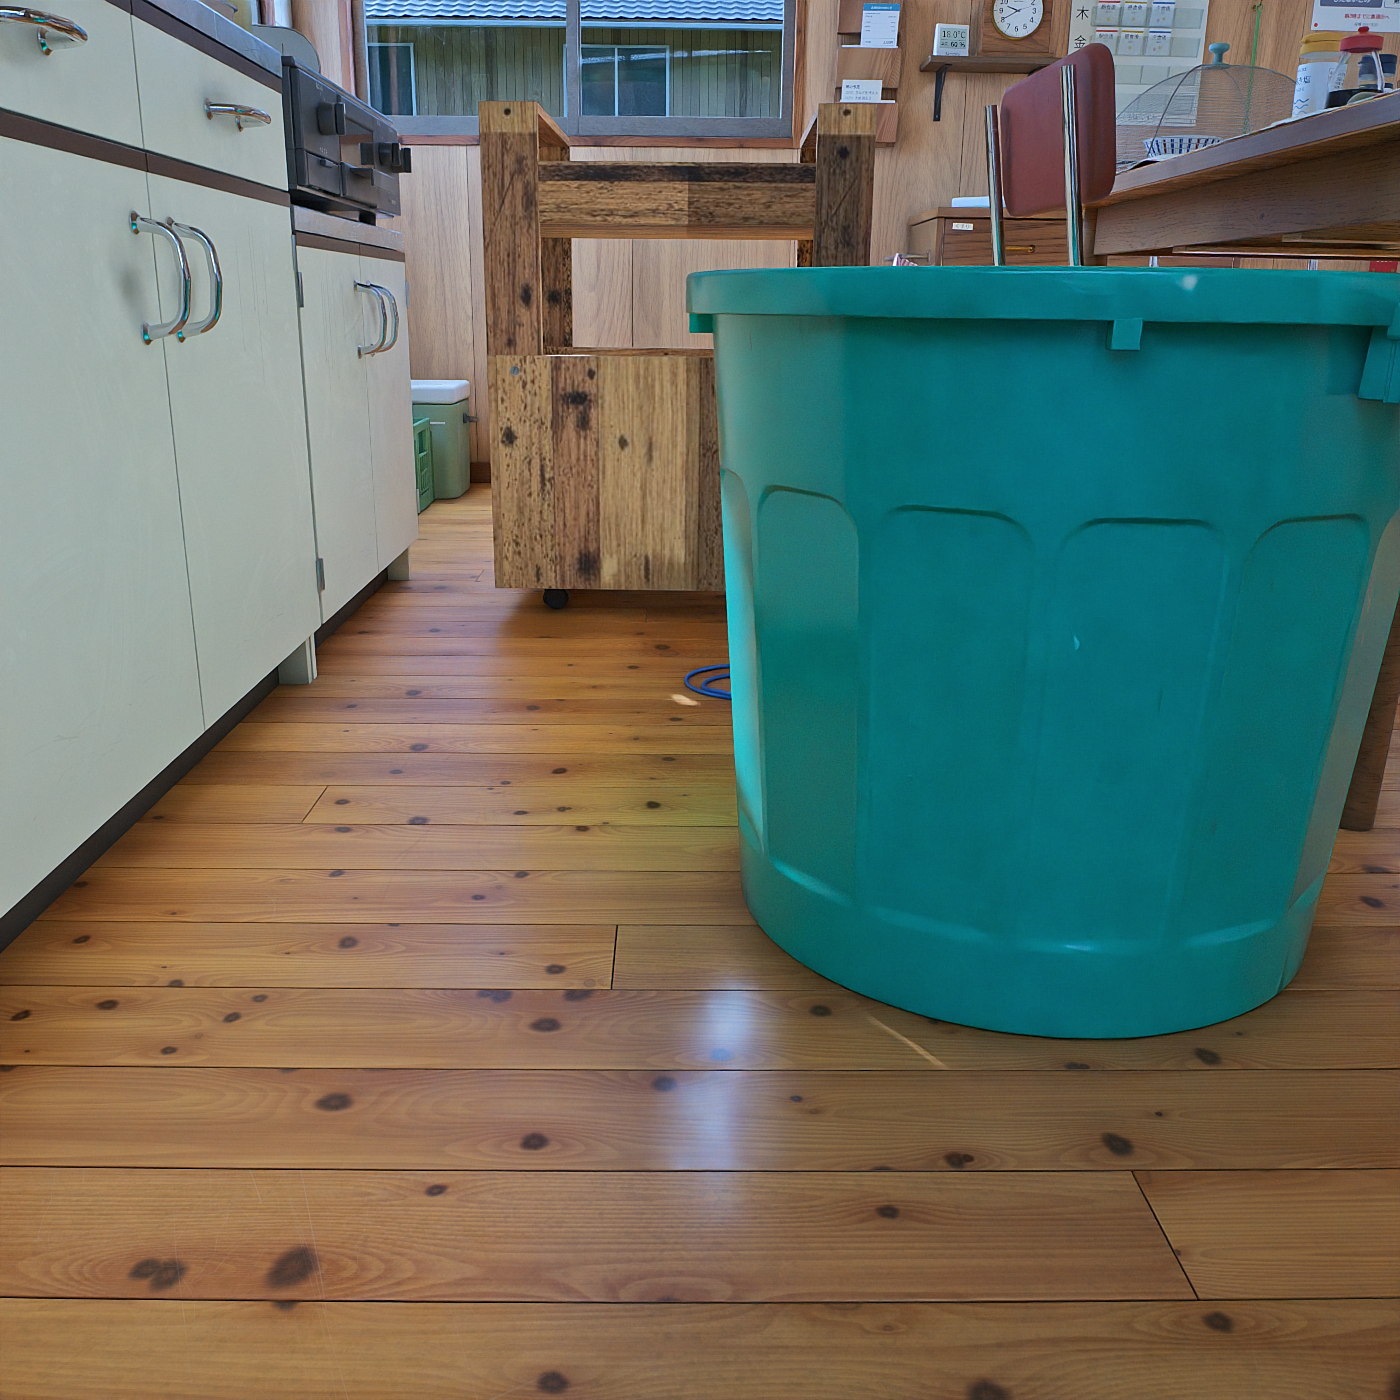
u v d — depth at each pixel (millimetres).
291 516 1588
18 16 858
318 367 1702
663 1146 790
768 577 936
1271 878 902
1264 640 815
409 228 3498
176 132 1207
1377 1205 741
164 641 1192
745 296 845
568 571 2096
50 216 964
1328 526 803
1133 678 813
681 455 2035
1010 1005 905
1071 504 772
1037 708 823
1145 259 3178
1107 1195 749
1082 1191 752
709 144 3436
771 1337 643
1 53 888
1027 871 867
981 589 814
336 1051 887
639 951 1030
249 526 1430
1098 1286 678
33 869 947
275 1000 951
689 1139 797
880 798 900
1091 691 817
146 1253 694
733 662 1071
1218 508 768
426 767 1433
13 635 916
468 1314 656
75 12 998
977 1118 820
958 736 855
